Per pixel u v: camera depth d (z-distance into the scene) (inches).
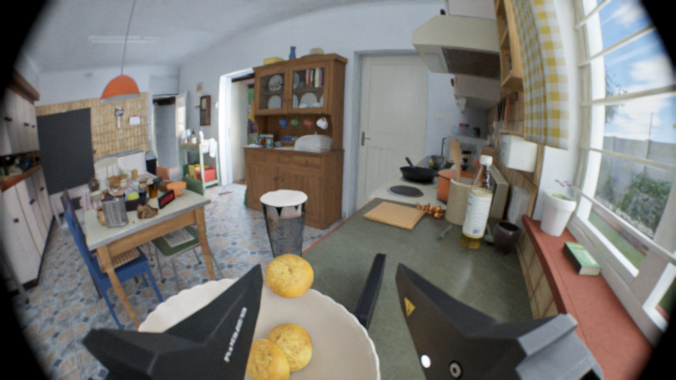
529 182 23.67
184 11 73.61
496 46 27.11
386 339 13.91
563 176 18.45
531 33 12.61
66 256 50.05
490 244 26.02
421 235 29.03
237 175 180.76
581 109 15.36
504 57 26.19
